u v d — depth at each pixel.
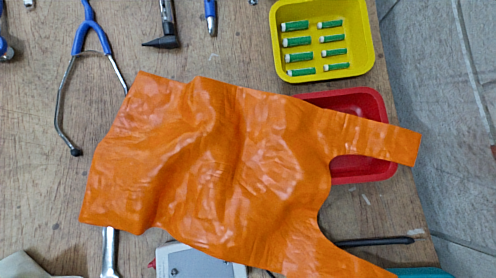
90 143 0.414
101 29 0.442
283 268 0.356
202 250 0.349
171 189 0.380
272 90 0.431
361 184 0.401
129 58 0.442
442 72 0.369
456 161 0.363
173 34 0.435
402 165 0.406
